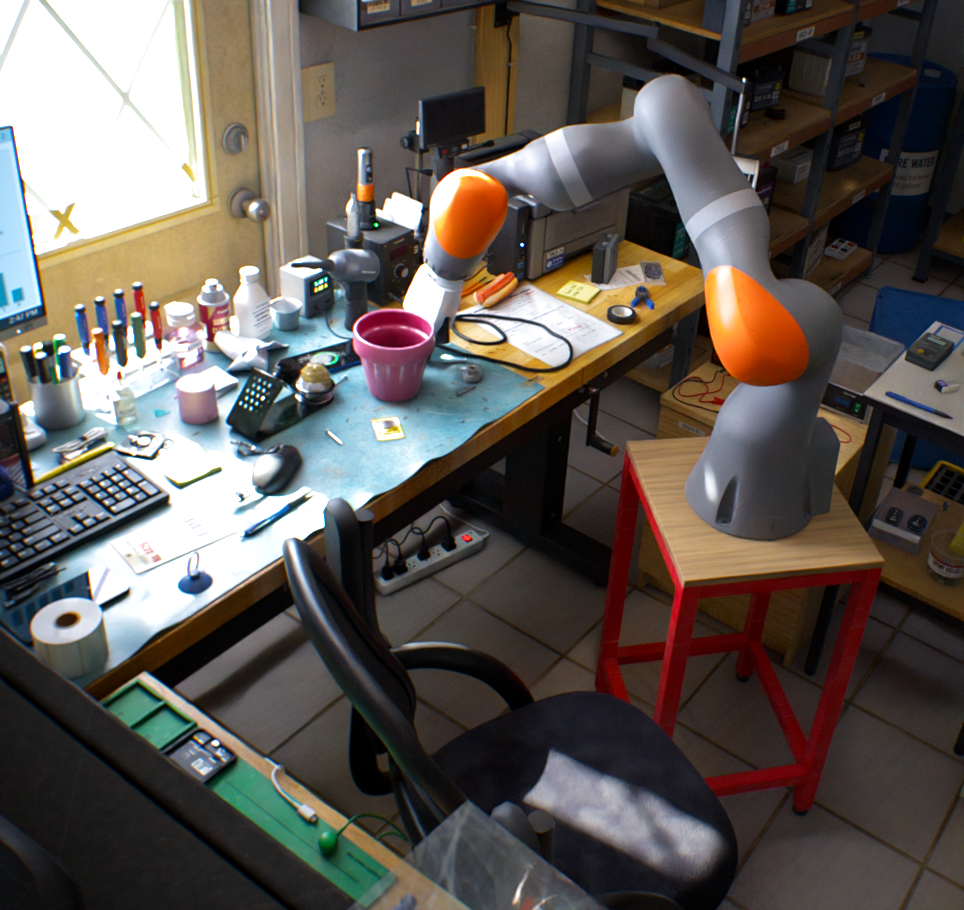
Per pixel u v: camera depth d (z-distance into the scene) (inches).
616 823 65.55
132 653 55.95
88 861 8.37
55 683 9.73
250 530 64.38
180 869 8.42
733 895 84.03
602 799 66.88
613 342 89.48
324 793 86.81
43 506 62.95
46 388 68.70
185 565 61.81
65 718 9.44
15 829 7.14
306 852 48.63
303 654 98.52
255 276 80.21
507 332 88.60
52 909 6.70
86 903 8.09
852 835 90.01
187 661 60.79
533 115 120.12
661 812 66.52
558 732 70.63
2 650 9.95
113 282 84.12
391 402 77.99
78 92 75.96
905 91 166.38
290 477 69.17
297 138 91.95
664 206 127.75
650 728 72.39
